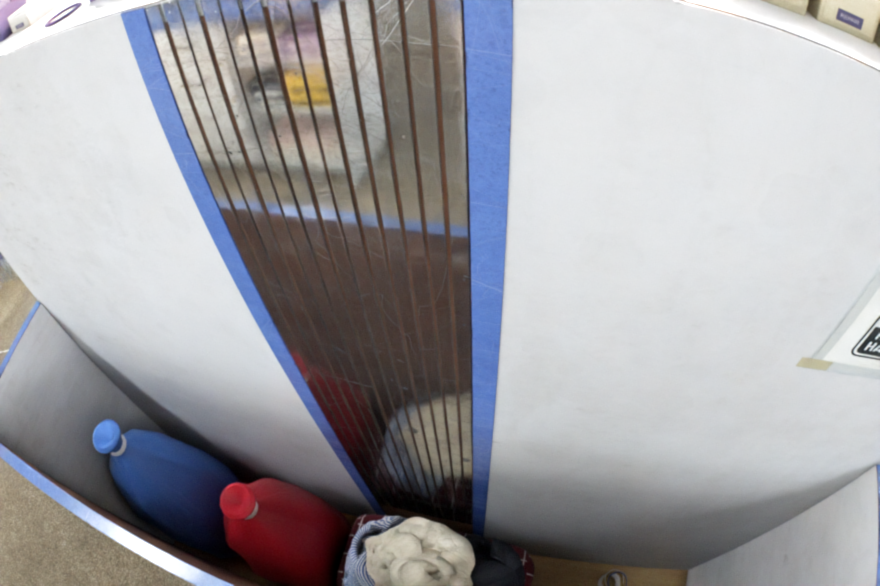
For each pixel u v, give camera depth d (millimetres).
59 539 1301
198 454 1051
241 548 918
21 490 1399
